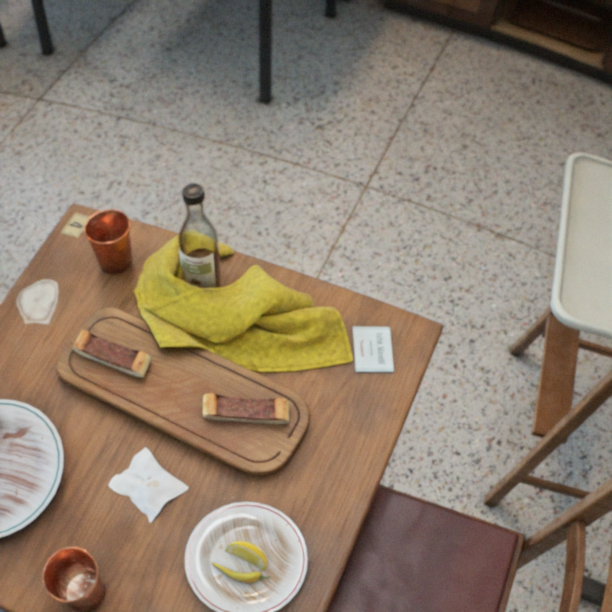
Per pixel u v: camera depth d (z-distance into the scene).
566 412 1.743
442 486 1.983
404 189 2.287
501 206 2.289
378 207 2.257
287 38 2.508
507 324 2.147
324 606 1.098
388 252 2.204
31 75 2.410
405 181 2.298
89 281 1.247
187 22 2.524
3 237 2.170
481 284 2.186
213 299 1.180
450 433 2.030
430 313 2.143
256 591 1.093
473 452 2.017
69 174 2.256
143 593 1.090
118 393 1.156
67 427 1.163
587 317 1.262
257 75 2.432
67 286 1.242
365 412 1.193
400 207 2.262
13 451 1.140
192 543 1.099
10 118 2.336
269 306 1.158
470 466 2.004
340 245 2.203
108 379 1.163
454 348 2.112
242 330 1.179
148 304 1.212
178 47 2.472
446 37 2.558
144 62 2.440
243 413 1.136
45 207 2.211
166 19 2.528
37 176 2.251
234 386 1.168
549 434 1.650
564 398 1.754
